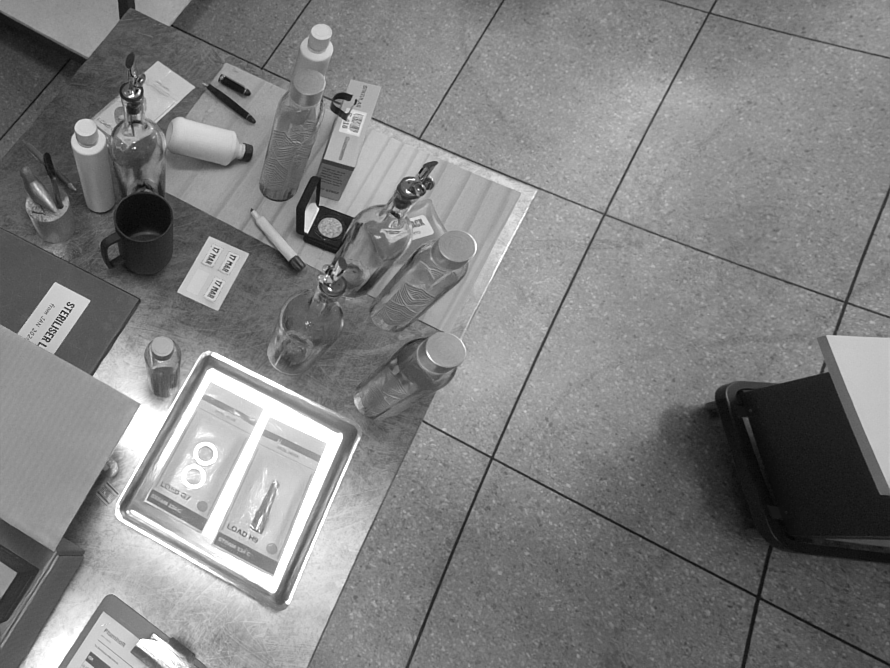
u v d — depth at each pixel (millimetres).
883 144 2059
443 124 2108
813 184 2011
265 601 691
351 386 822
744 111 2114
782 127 2089
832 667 1533
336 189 903
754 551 1618
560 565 1594
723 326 1839
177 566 736
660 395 1762
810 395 1470
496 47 2227
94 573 732
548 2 2298
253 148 963
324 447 786
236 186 937
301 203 834
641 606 1565
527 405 1747
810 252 1926
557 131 2095
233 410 802
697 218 1970
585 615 1554
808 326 1840
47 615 669
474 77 2180
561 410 1742
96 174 827
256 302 867
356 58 2213
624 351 1809
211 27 2263
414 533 1615
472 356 1799
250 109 991
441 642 1525
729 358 1804
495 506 1644
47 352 595
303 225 860
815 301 1868
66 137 969
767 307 1861
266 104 995
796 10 2258
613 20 2262
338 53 2221
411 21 2273
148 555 740
